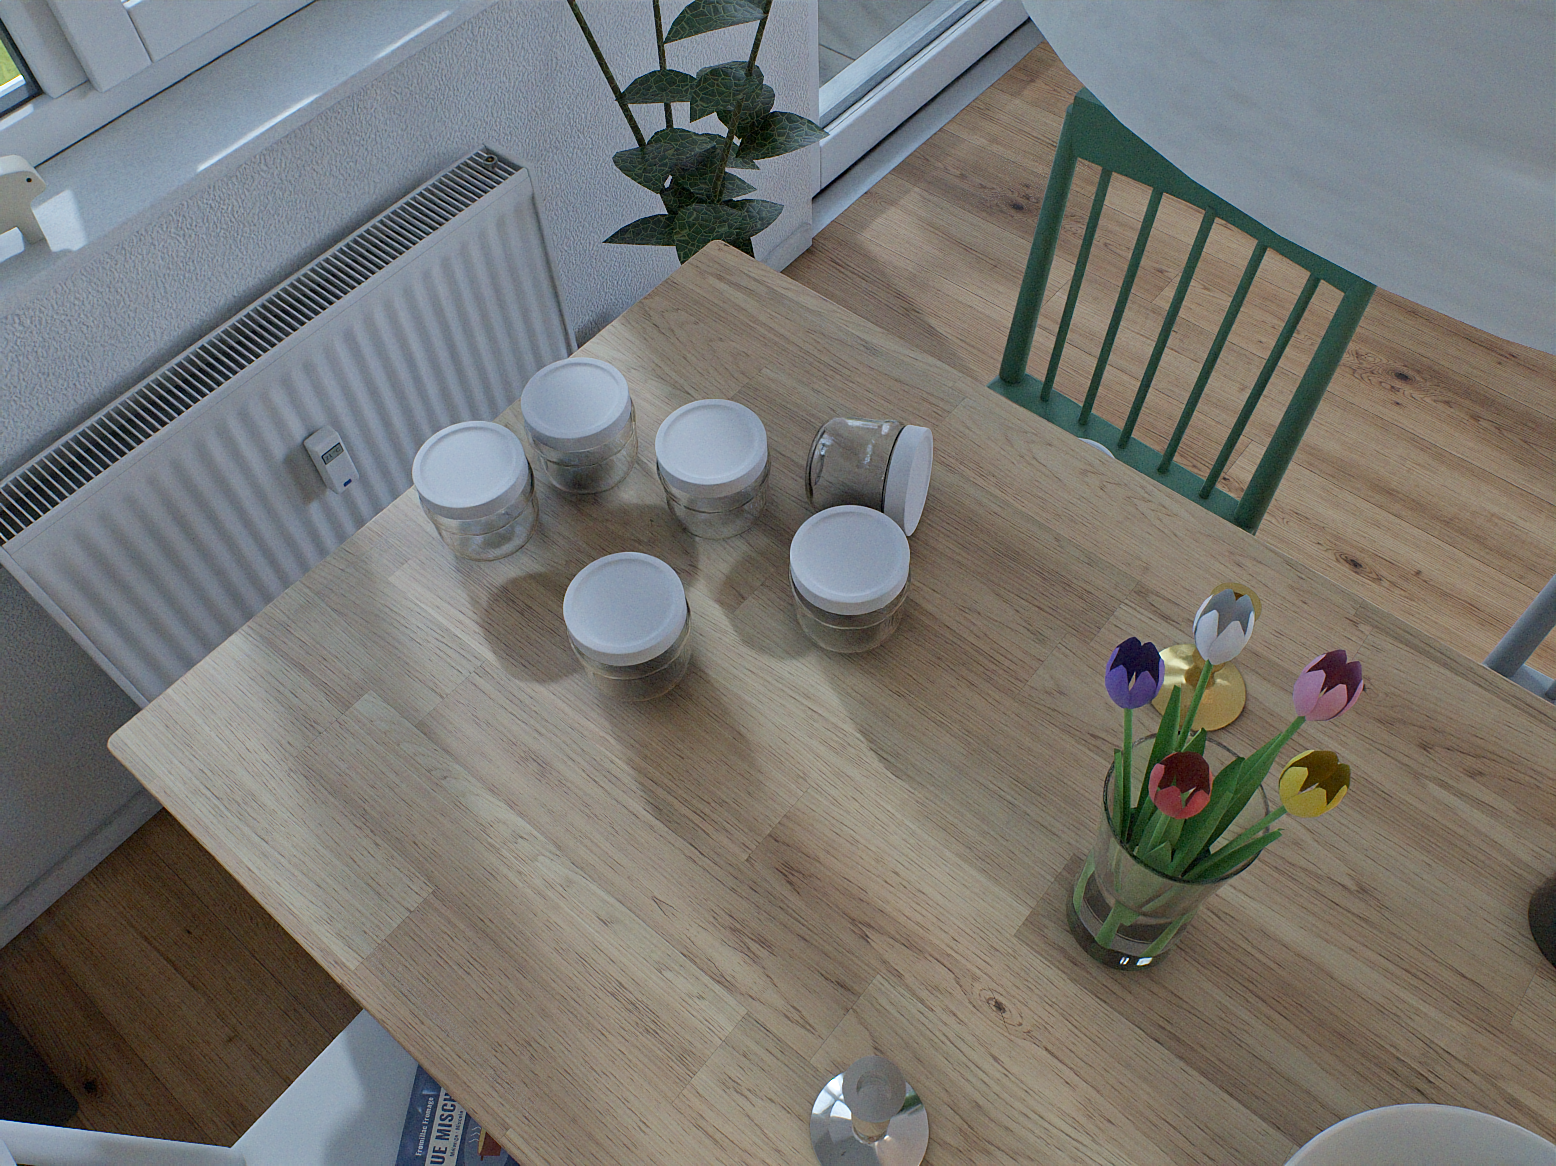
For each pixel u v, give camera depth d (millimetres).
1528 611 1383
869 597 1073
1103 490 1260
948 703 1133
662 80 1649
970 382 1346
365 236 1591
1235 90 253
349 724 1142
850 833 1068
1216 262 2489
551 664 1170
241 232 1502
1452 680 1128
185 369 1500
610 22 1799
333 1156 1203
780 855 1059
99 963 1778
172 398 1483
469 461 1173
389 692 1159
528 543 1248
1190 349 2361
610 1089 959
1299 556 2094
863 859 1055
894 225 2579
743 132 1668
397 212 1615
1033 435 1303
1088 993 987
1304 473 2190
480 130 1715
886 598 1082
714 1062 967
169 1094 1675
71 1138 964
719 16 1475
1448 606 2030
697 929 1026
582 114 1854
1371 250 247
